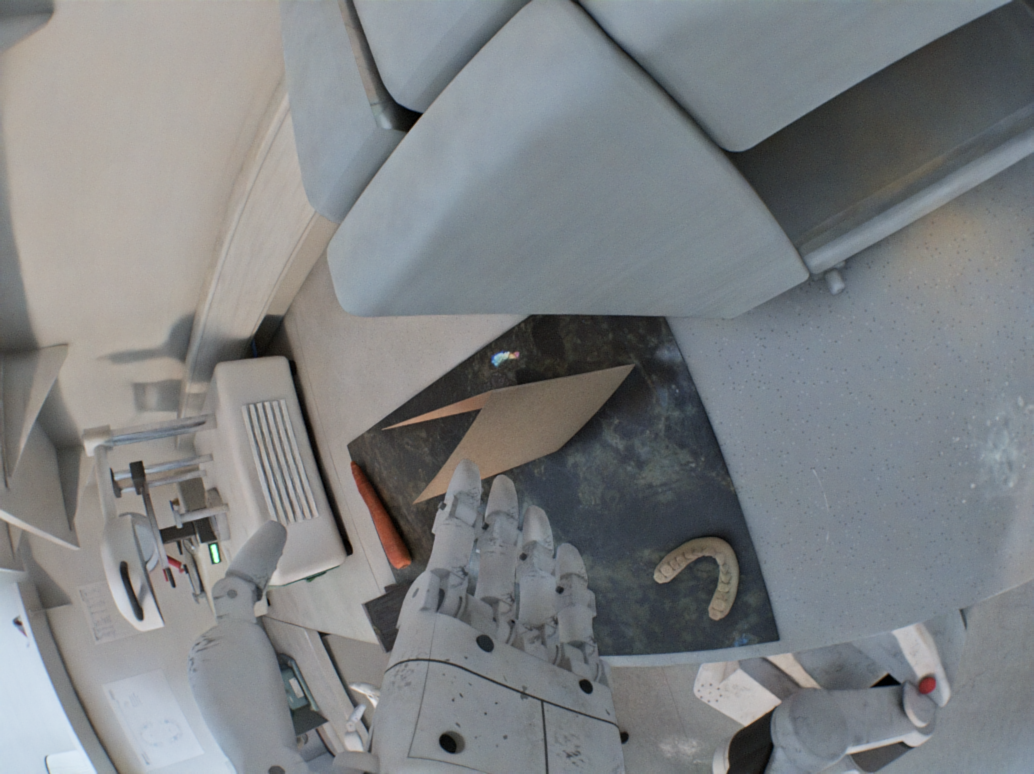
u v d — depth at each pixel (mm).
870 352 216
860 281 215
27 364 421
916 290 190
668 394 311
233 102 324
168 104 281
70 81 186
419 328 493
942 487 186
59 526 614
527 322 388
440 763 73
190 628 1203
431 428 494
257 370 679
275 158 379
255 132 374
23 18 96
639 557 340
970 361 169
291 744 71
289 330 751
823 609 242
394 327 525
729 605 279
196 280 552
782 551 264
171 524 1315
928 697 467
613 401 342
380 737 82
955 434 179
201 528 837
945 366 182
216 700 70
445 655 101
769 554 271
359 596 706
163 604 1170
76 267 379
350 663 1062
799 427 252
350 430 630
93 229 351
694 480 304
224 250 470
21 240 280
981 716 523
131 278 465
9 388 388
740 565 283
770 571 270
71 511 734
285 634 1176
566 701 110
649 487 329
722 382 286
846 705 483
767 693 725
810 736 427
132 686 938
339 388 637
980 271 157
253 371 673
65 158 248
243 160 402
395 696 90
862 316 217
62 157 244
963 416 175
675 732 1286
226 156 383
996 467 158
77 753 581
